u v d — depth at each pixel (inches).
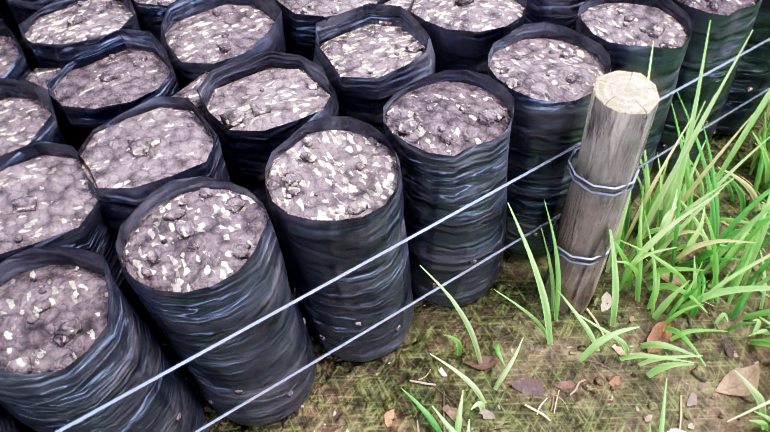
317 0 21.51
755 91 25.18
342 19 20.80
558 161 19.53
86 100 19.13
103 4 22.06
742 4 21.02
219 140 18.46
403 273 18.41
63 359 13.21
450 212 18.08
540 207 20.99
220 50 20.16
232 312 14.75
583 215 18.72
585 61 19.36
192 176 16.40
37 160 17.10
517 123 18.78
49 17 21.86
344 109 19.73
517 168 20.07
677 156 24.99
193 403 17.98
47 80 19.88
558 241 20.42
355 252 16.13
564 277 20.85
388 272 17.53
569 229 19.57
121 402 14.54
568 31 19.79
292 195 15.87
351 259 16.32
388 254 16.97
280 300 16.14
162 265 14.67
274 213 15.94
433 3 21.45
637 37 20.00
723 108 25.96
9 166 17.19
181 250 14.92
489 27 20.26
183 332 14.95
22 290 14.44
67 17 21.59
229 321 14.88
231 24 21.11
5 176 16.65
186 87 19.68
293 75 19.46
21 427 15.49
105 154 17.22
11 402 13.31
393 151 16.82
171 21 21.27
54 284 14.58
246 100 19.03
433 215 18.28
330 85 18.99
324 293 17.58
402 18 21.08
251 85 19.42
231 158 18.46
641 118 15.74
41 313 14.05
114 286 14.14
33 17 21.59
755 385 19.93
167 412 16.22
